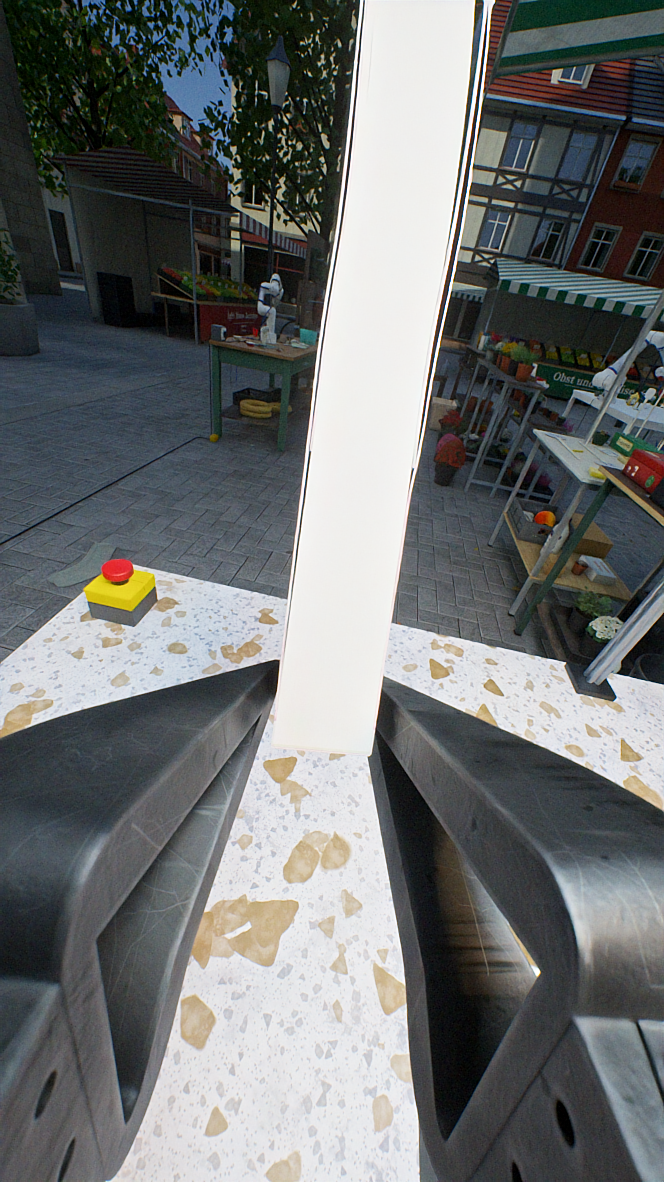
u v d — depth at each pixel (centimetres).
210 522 246.2
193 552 217.0
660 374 487.1
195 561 210.7
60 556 195.7
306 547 7.3
